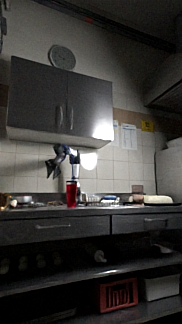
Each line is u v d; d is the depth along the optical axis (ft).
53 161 4.209
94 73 6.932
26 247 5.170
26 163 5.507
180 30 7.598
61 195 5.654
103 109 5.487
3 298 4.251
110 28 7.246
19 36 6.052
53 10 6.676
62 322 3.705
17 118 4.512
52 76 5.031
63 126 4.928
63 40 6.644
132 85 7.541
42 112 4.770
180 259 4.612
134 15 7.753
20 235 3.166
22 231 3.187
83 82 5.369
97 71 6.996
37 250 5.262
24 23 6.186
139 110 7.464
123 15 7.747
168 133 7.867
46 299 4.271
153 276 4.510
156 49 8.375
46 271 3.858
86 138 5.273
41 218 3.361
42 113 4.766
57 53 6.375
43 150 5.756
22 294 4.401
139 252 4.818
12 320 3.605
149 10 7.563
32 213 3.271
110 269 3.949
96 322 3.701
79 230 3.558
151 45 8.040
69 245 5.613
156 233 6.860
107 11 7.581
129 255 4.695
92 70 6.918
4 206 3.358
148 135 7.442
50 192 5.550
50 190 5.648
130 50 7.782
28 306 4.024
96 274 3.730
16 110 4.533
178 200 5.997
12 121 4.457
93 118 5.312
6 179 5.240
